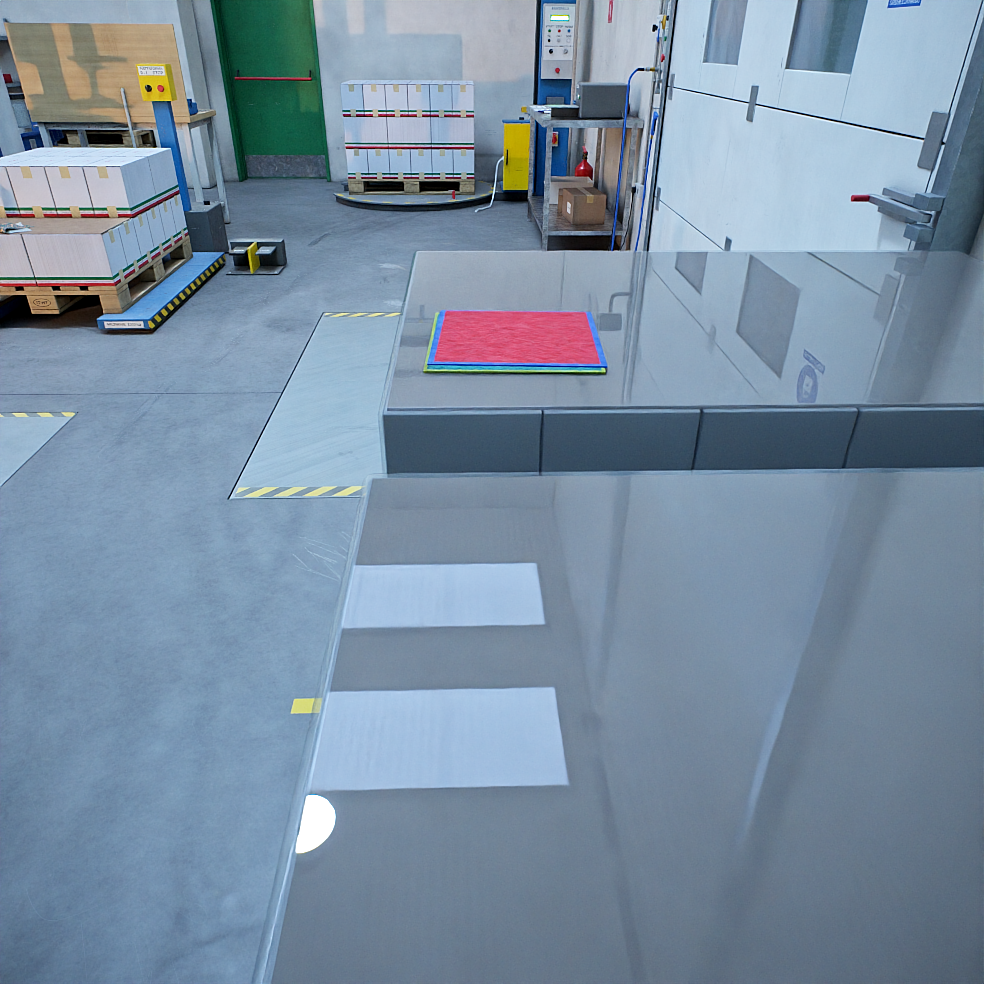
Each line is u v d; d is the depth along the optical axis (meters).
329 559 2.180
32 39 4.949
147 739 1.614
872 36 1.974
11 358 3.537
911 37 1.803
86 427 2.912
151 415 3.009
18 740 1.609
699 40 3.403
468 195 6.988
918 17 1.775
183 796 1.493
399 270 4.951
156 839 1.412
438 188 7.265
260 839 1.413
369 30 7.356
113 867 1.363
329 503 2.444
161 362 3.506
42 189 3.906
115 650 1.849
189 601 2.012
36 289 3.783
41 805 1.473
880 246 1.947
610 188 5.880
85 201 3.944
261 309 4.210
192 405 3.095
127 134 7.032
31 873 1.353
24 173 3.862
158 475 2.594
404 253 5.351
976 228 1.690
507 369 0.988
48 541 2.248
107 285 3.788
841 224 2.147
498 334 1.100
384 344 3.735
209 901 1.311
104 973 1.208
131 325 3.806
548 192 4.980
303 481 2.566
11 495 2.474
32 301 3.814
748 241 2.847
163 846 1.400
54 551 2.205
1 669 1.790
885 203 1.839
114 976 1.205
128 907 1.301
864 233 2.024
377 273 4.883
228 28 7.437
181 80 5.103
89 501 2.445
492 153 7.984
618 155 5.565
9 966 1.217
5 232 3.637
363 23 7.323
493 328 1.123
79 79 5.079
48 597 2.023
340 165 7.995
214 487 2.527
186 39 7.018
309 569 2.138
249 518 2.364
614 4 5.646
